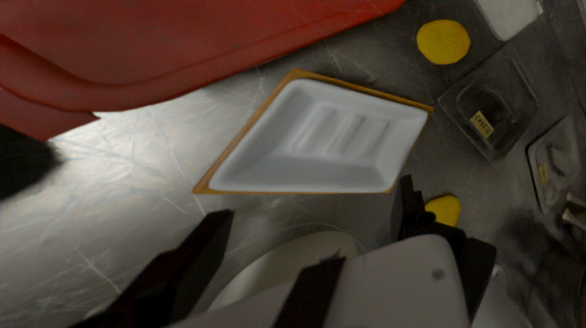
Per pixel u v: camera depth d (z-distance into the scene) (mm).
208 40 123
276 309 63
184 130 153
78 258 127
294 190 161
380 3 183
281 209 185
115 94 103
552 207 464
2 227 114
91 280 130
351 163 202
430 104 278
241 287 169
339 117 198
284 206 186
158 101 112
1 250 114
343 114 200
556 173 474
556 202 475
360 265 79
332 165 190
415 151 264
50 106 94
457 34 296
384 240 239
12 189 116
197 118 156
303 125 181
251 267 173
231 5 129
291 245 189
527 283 405
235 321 59
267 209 179
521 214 395
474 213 323
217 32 125
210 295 159
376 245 234
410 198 128
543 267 428
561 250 463
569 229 511
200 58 121
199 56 121
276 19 142
